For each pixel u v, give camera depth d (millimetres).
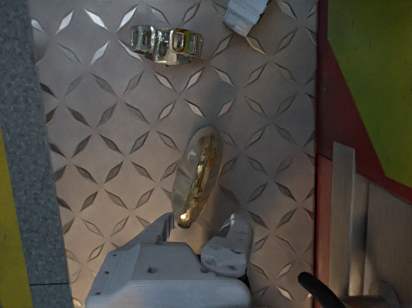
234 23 257
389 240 216
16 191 925
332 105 277
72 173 329
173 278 119
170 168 326
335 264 285
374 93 209
